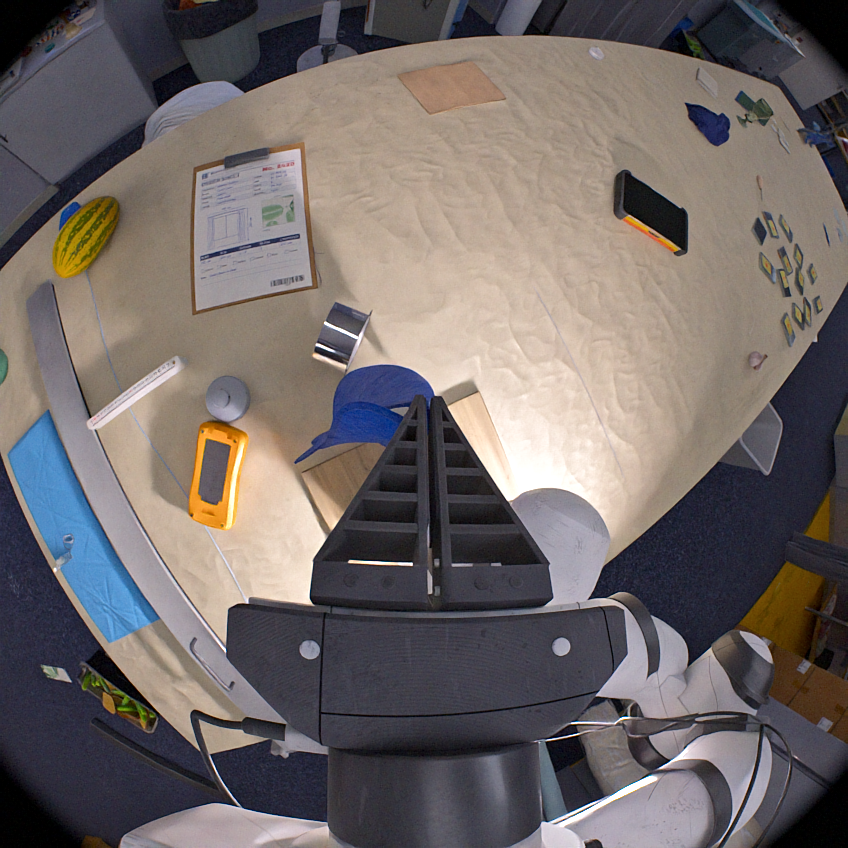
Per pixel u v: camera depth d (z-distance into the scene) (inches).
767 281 32.64
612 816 6.01
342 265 23.91
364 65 23.07
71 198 43.66
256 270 22.60
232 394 21.96
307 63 29.69
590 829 5.69
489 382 26.03
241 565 23.40
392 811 2.16
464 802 2.21
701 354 29.93
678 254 28.26
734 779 4.92
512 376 26.32
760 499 76.68
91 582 20.77
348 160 23.53
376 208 24.12
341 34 51.76
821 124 105.09
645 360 28.51
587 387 27.47
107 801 44.64
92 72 25.05
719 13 56.51
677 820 4.90
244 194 22.04
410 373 11.57
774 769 31.56
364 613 4.42
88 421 19.62
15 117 19.83
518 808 2.26
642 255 28.29
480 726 3.06
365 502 5.29
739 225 31.49
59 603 46.24
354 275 24.08
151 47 35.54
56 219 18.71
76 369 20.34
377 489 5.81
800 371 80.15
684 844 4.16
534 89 25.99
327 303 23.85
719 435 30.83
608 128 27.52
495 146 25.48
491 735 2.99
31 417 19.40
